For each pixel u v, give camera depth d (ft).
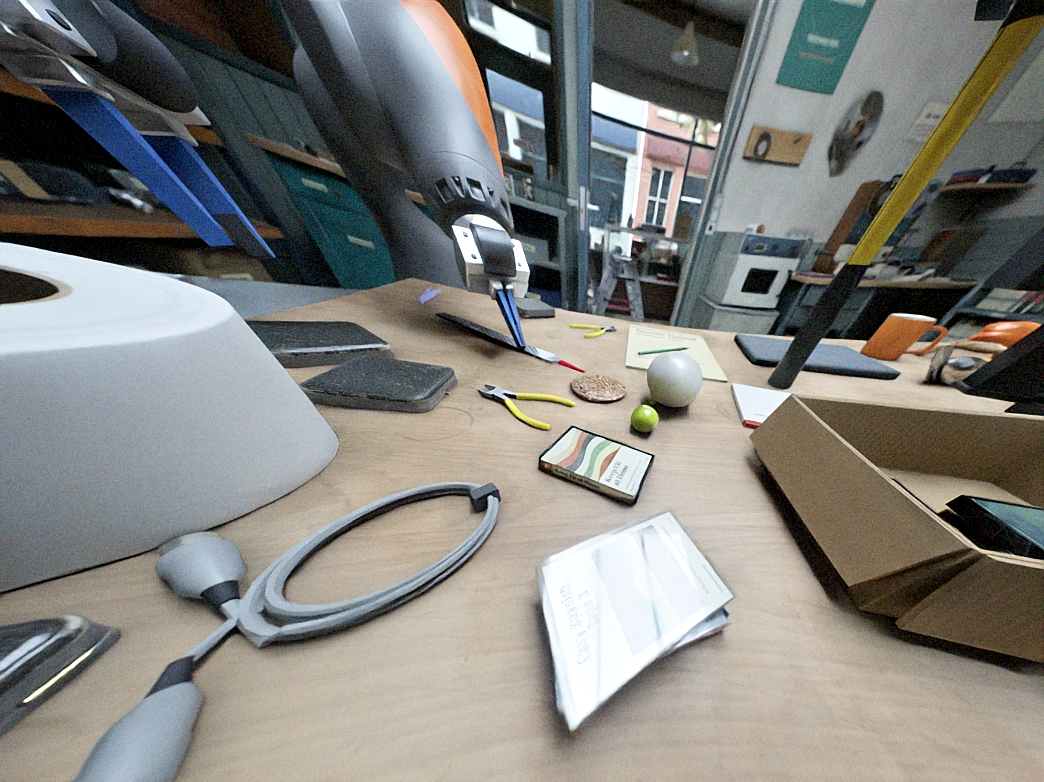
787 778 0.487
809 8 6.523
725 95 16.057
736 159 7.428
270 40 8.179
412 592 0.567
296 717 0.470
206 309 0.635
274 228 6.526
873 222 1.370
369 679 0.497
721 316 7.876
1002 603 0.577
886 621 0.702
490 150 1.286
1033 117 8.065
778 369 1.749
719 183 7.613
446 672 0.505
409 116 1.161
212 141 5.884
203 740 0.459
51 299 0.569
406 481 0.787
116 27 0.953
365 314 1.610
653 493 0.880
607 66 15.122
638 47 14.766
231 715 0.473
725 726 0.508
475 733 0.463
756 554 0.768
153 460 0.570
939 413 1.030
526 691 0.497
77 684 0.498
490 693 0.491
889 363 2.485
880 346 2.516
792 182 7.846
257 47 8.235
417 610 0.564
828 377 2.061
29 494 0.523
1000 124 8.023
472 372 1.329
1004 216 8.568
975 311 7.850
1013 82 7.671
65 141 5.957
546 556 0.666
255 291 2.626
